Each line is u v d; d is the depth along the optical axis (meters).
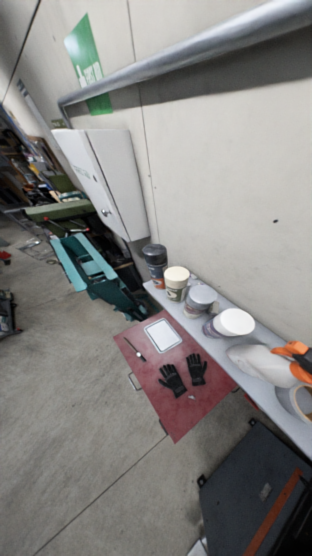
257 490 0.796
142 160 0.366
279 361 0.213
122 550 0.854
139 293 2.205
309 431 0.274
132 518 0.925
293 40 0.121
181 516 0.930
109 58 0.256
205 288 0.292
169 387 0.752
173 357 0.865
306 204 0.181
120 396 1.349
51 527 0.903
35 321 1.875
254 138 0.178
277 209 0.209
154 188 0.404
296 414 0.263
